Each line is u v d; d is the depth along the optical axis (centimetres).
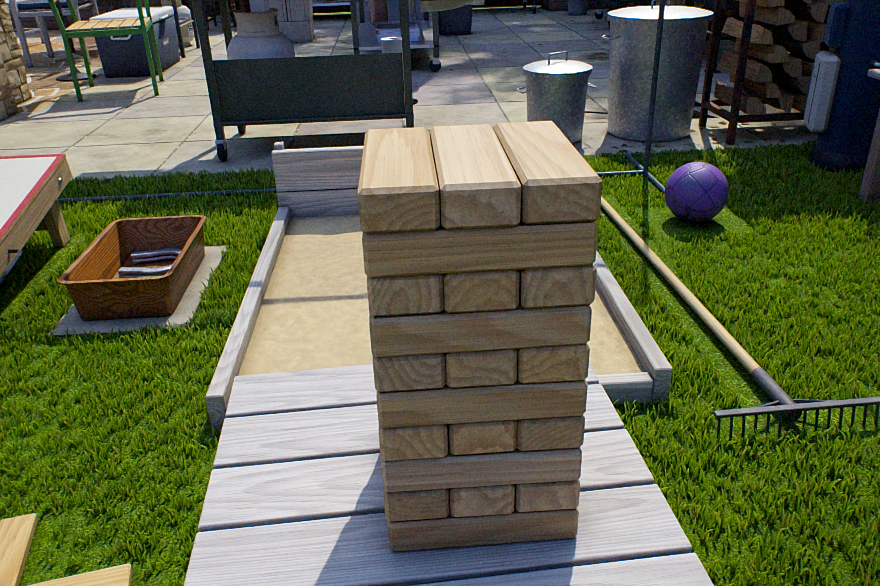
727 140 341.8
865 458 143.2
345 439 89.5
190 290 218.4
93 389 173.1
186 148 364.5
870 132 291.6
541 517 72.2
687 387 164.1
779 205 262.7
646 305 202.3
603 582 69.1
